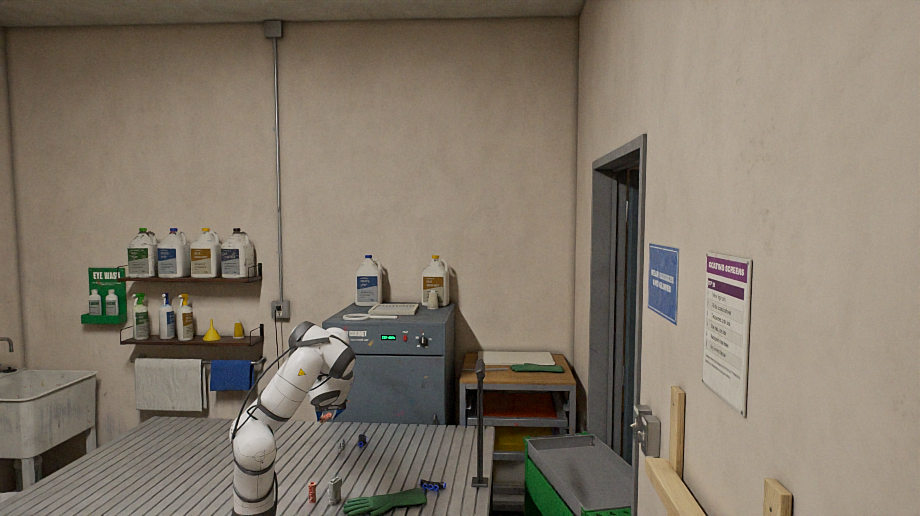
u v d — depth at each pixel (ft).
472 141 11.714
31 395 12.348
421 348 9.774
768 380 3.377
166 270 11.687
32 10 11.077
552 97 11.550
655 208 5.814
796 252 3.069
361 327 9.807
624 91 7.270
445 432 9.060
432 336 9.746
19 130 12.264
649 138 6.059
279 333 12.278
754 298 3.567
